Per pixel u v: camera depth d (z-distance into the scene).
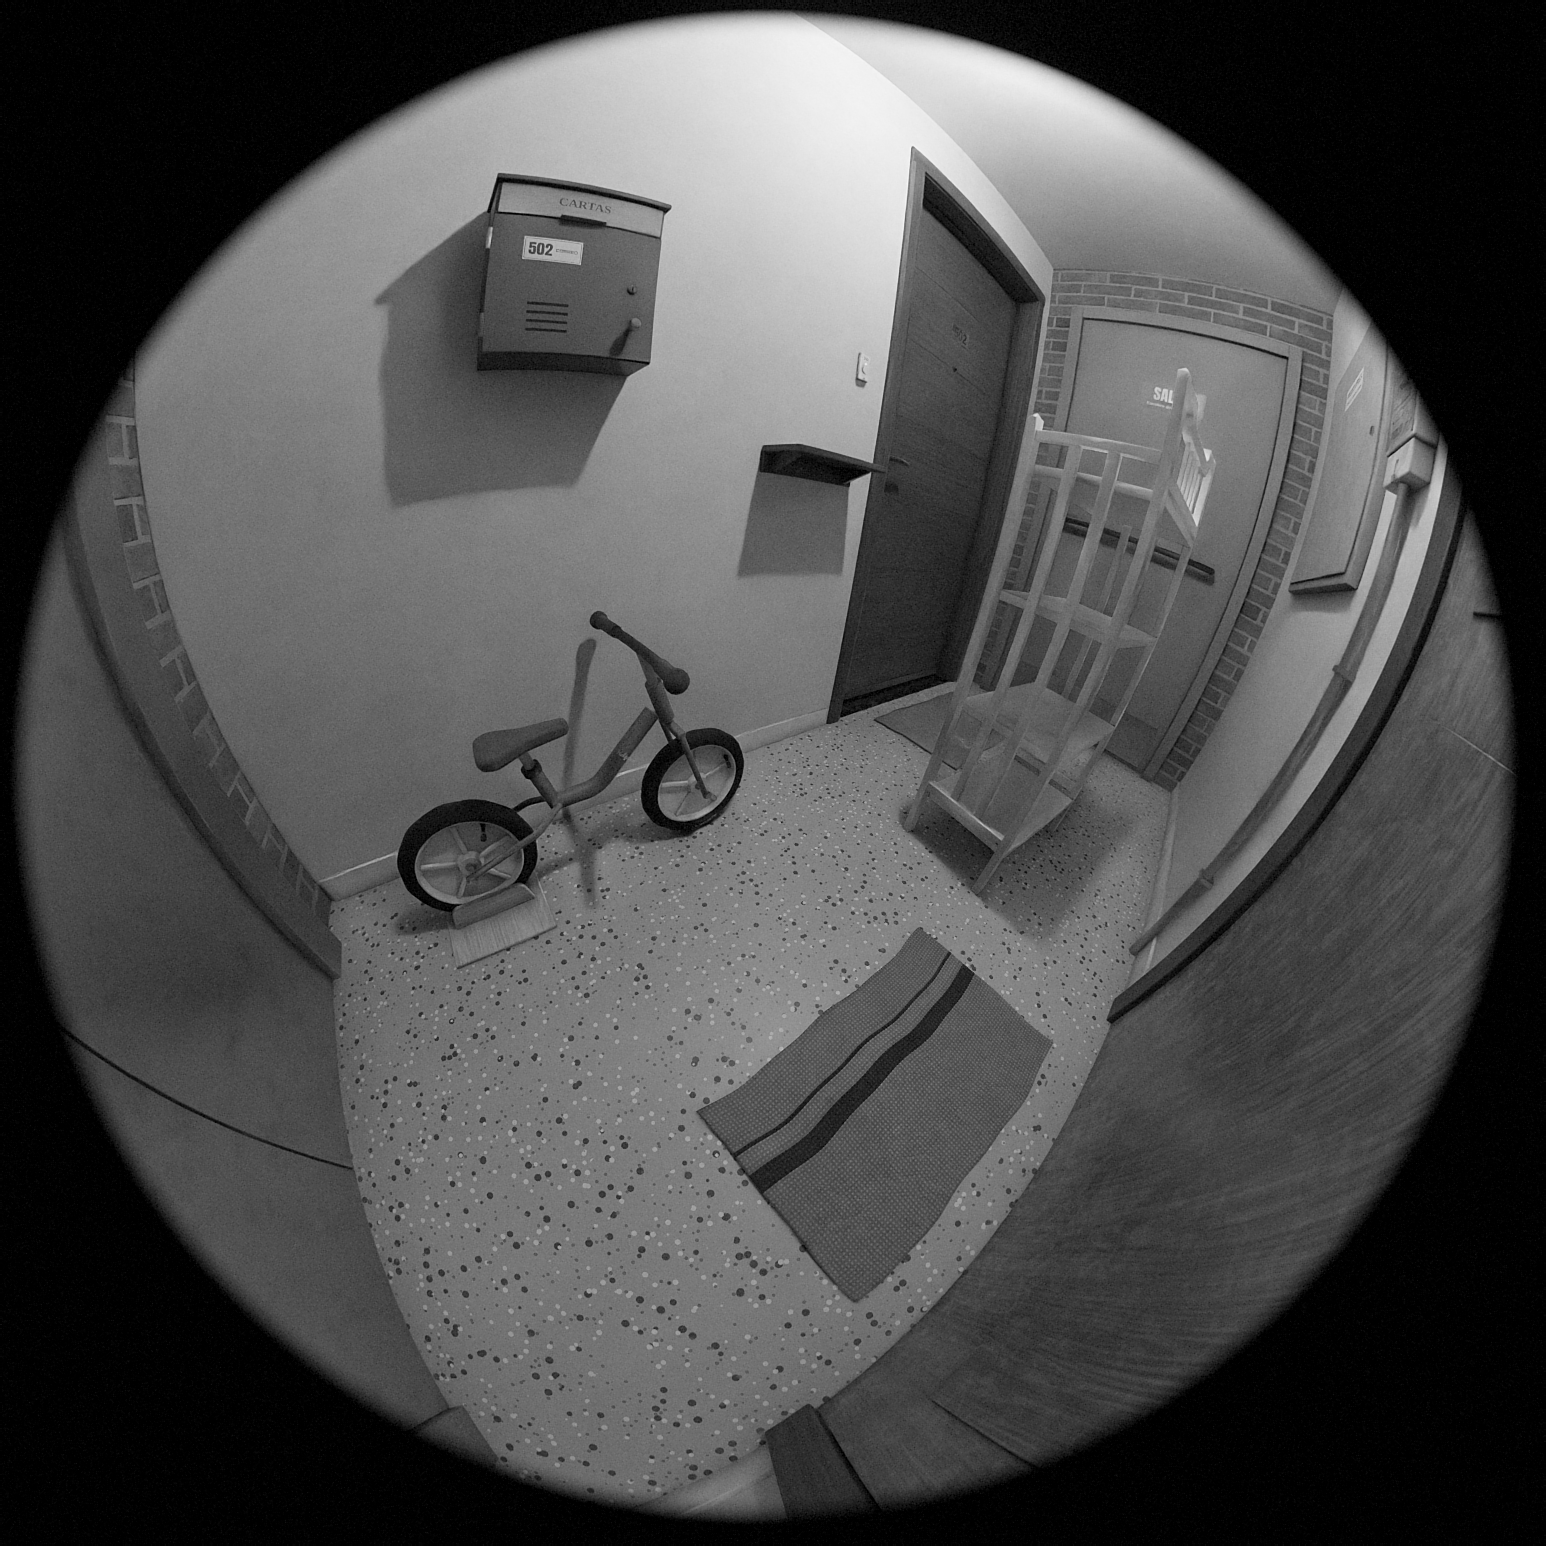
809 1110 0.573
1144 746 1.574
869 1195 0.456
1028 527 1.720
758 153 0.357
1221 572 1.063
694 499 0.863
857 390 0.919
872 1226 0.413
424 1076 0.501
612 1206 0.415
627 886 0.933
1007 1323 0.181
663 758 0.921
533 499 0.658
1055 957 0.839
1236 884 0.530
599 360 0.508
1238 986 0.333
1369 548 0.263
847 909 0.942
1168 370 0.850
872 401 0.967
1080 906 0.971
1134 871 1.090
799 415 0.879
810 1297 0.326
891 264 0.694
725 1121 0.546
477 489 0.581
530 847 0.796
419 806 0.805
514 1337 0.206
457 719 0.782
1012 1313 0.192
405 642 0.635
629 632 0.952
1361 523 0.263
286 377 0.244
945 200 0.588
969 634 2.076
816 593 1.264
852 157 0.413
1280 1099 0.147
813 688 1.505
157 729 0.229
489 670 0.781
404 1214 0.302
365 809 0.713
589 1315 0.267
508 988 0.682
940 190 0.546
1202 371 0.738
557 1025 0.645
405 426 0.436
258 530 0.345
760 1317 0.298
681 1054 0.641
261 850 0.456
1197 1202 0.147
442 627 0.672
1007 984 0.785
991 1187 0.450
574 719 0.978
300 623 0.474
